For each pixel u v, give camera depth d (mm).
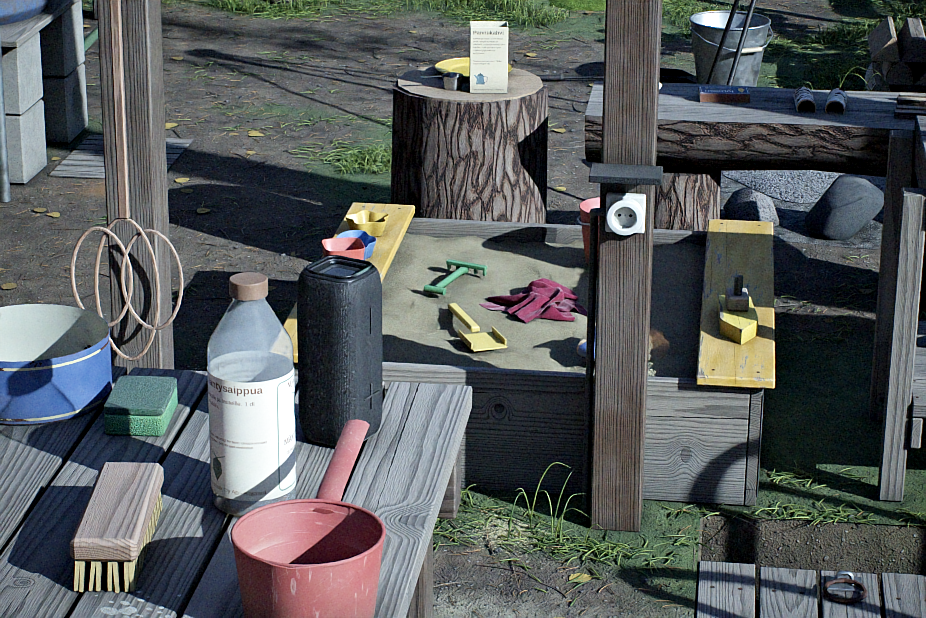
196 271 5461
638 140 3869
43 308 2641
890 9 8194
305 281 2390
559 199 6012
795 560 4209
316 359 2410
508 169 5226
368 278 2395
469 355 4362
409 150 5247
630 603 3870
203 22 7914
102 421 2509
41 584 2140
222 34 7757
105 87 3957
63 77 6424
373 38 7729
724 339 4308
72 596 2119
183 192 6040
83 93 6578
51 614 2084
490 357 4353
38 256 5549
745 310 4361
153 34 3944
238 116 6773
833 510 4225
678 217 5185
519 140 5220
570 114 6816
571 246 4993
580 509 4213
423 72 5386
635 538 4100
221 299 5275
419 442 2462
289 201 5989
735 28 6894
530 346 4452
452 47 7612
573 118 6779
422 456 2427
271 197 6020
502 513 4193
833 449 4478
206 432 2483
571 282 4767
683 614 3828
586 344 4041
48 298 5261
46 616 2080
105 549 2112
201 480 2365
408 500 2323
